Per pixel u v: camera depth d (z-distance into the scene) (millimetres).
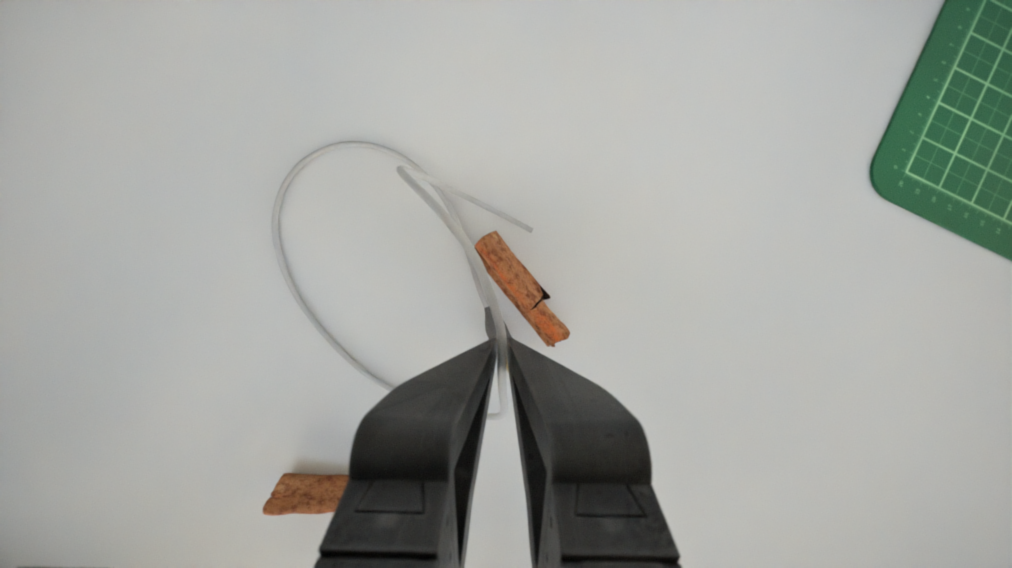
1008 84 234
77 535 223
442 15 223
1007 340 241
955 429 241
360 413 227
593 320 231
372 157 223
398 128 224
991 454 242
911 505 241
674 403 234
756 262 233
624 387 233
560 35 226
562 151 227
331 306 225
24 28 215
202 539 226
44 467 221
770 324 235
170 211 220
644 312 232
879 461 240
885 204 235
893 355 238
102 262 220
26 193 217
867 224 235
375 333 226
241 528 226
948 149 233
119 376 222
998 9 232
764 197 233
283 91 221
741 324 234
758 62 230
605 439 67
